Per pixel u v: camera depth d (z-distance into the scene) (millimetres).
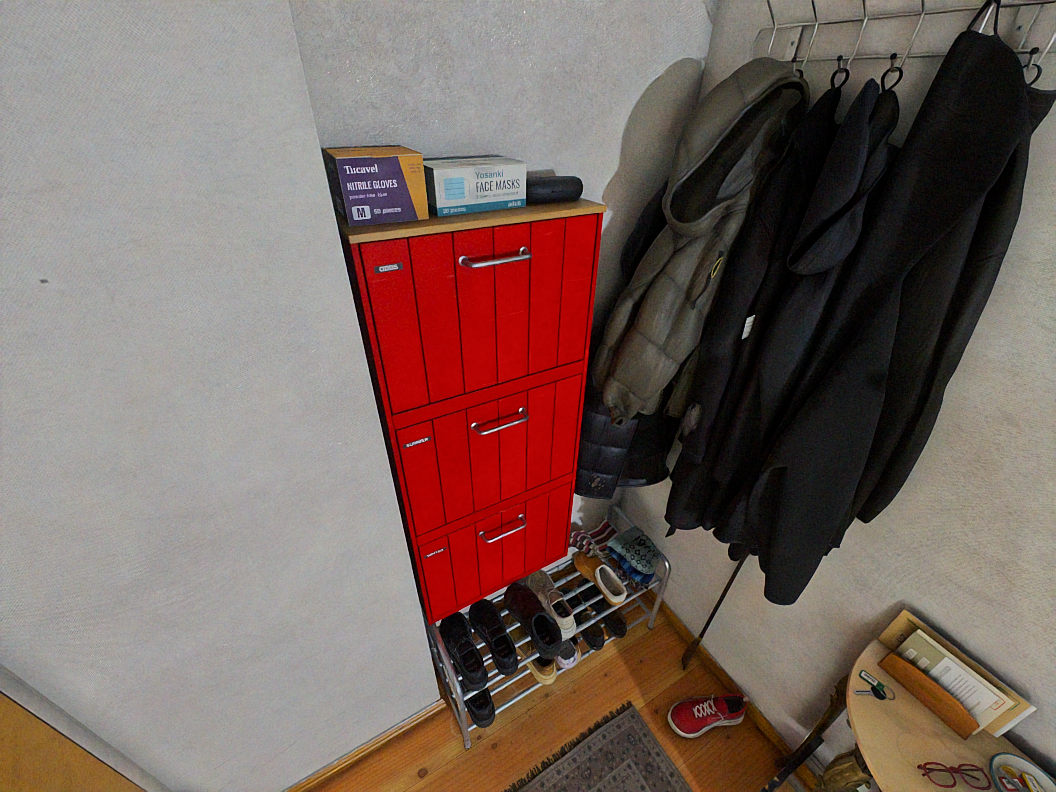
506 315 944
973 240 718
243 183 583
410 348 869
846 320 843
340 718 1318
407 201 774
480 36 822
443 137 876
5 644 726
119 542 735
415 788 1410
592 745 1506
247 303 655
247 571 891
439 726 1548
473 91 862
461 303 876
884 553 1035
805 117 876
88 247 540
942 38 728
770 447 965
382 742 1491
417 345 874
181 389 668
